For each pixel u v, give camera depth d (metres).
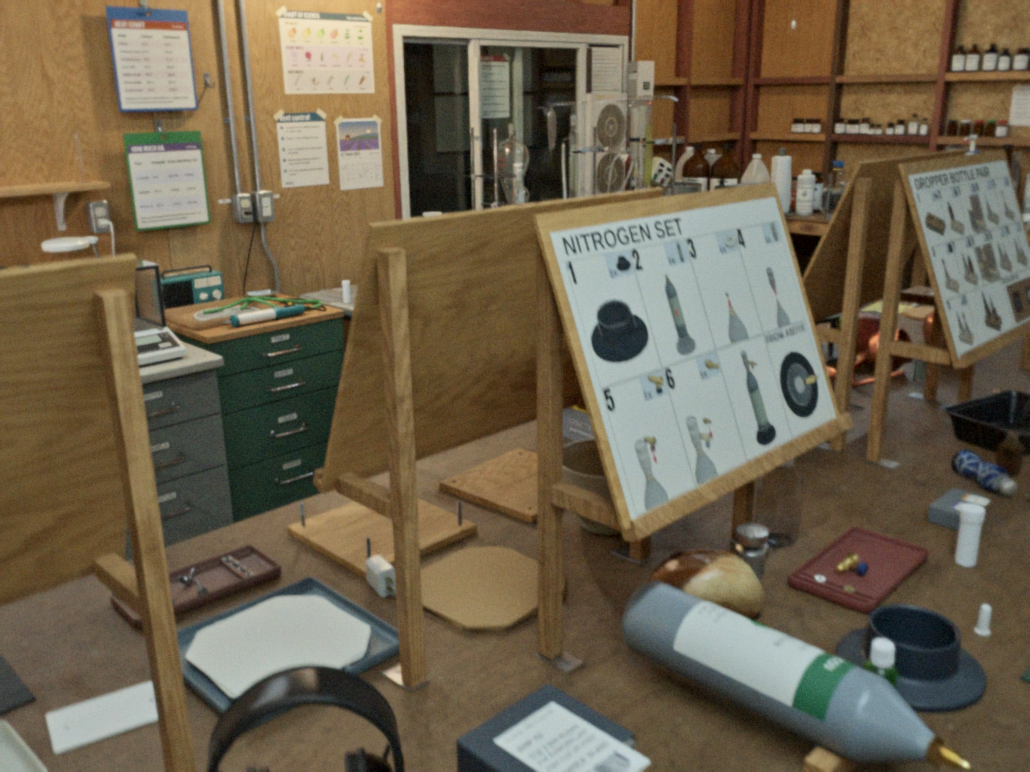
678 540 1.344
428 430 1.103
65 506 0.799
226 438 3.122
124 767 0.903
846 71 5.343
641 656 1.069
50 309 0.685
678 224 1.051
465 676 1.037
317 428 3.374
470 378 1.101
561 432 0.989
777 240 1.180
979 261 1.582
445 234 0.929
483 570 1.251
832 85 5.329
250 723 0.698
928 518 1.388
